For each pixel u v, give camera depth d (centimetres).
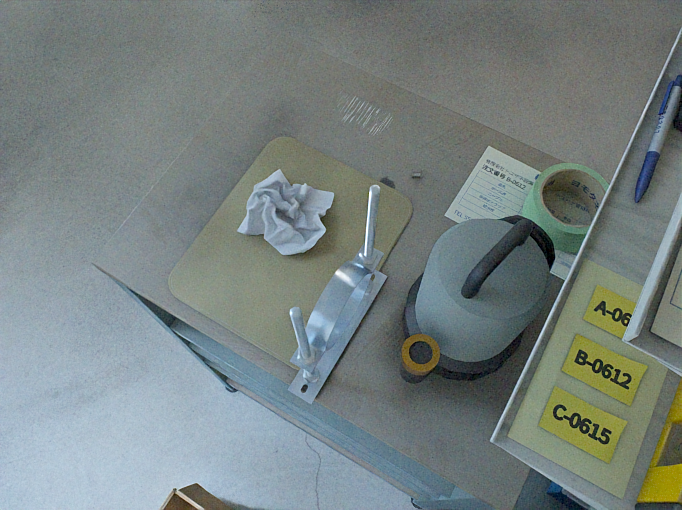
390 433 65.3
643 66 192.8
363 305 70.8
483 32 198.5
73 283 162.7
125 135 182.1
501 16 201.3
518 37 197.6
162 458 144.4
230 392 150.8
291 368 68.4
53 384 151.6
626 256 43.1
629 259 43.1
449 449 64.5
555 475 37.2
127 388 151.2
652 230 44.0
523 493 93.1
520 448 37.8
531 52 195.0
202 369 153.2
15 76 191.4
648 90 188.9
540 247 57.0
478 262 48.9
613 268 42.8
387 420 65.9
